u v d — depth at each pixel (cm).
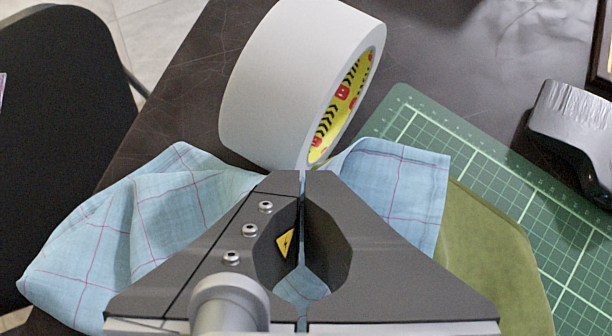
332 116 35.1
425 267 12.5
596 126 33.5
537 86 38.2
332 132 34.8
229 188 31.2
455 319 10.7
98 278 31.5
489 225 33.6
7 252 60.5
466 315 10.8
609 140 33.0
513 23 40.4
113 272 32.0
